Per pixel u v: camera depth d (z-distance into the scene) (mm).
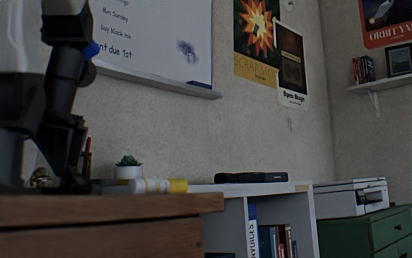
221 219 1124
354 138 2557
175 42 1571
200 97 1642
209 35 1771
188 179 1463
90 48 692
